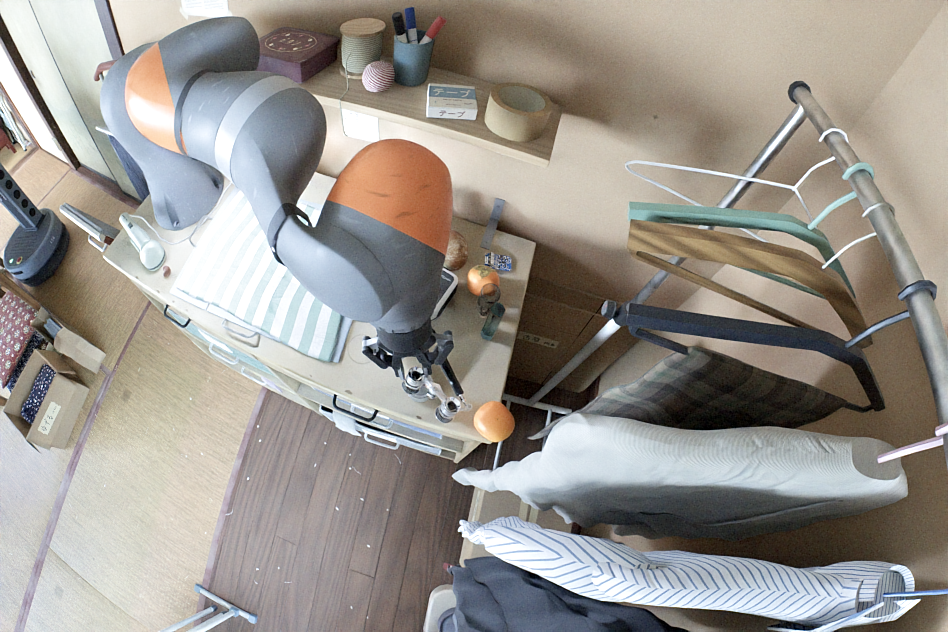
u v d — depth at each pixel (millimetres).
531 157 574
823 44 471
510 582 409
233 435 989
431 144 807
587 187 841
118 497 574
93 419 665
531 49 610
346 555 907
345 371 633
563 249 1017
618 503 417
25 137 915
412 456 1229
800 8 438
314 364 617
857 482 168
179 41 249
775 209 784
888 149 470
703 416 400
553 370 1472
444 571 990
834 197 606
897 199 441
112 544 451
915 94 402
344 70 566
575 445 231
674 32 539
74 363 714
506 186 875
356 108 535
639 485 243
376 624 772
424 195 311
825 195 634
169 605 450
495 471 551
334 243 269
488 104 566
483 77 665
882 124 487
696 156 725
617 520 553
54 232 783
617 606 363
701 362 315
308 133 317
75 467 509
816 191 664
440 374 696
